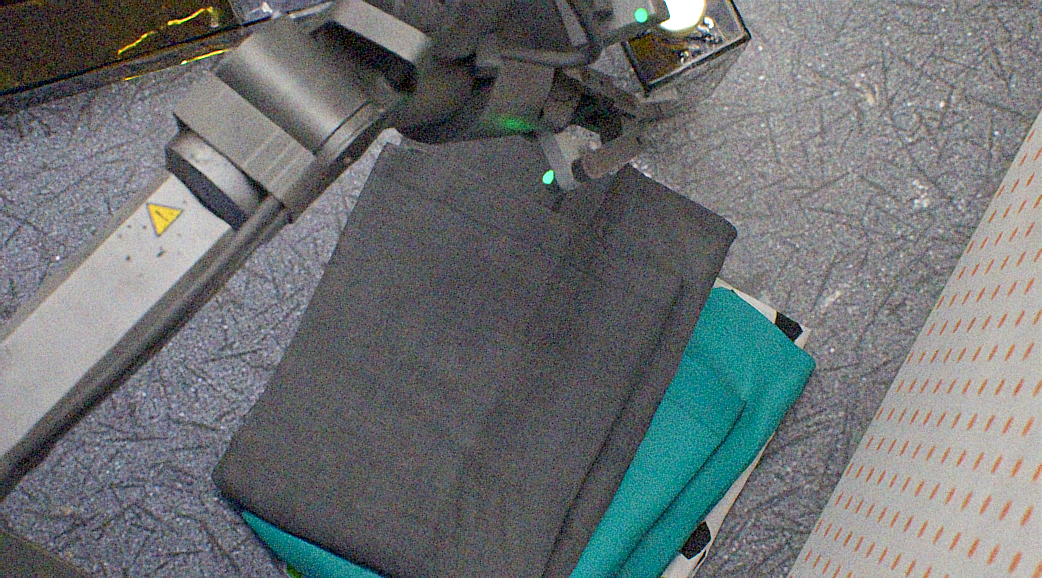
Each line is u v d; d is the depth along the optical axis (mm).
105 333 849
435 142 987
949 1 1291
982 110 1289
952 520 946
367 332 1267
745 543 1281
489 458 1248
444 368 1251
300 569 1257
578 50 965
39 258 1286
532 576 1240
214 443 1283
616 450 1259
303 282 1286
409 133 995
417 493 1241
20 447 828
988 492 909
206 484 1282
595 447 1250
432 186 1273
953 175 1288
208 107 857
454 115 978
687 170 1288
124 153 1288
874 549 1075
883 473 1159
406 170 1273
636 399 1261
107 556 1281
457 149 1277
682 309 1258
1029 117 1289
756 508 1282
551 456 1253
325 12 911
